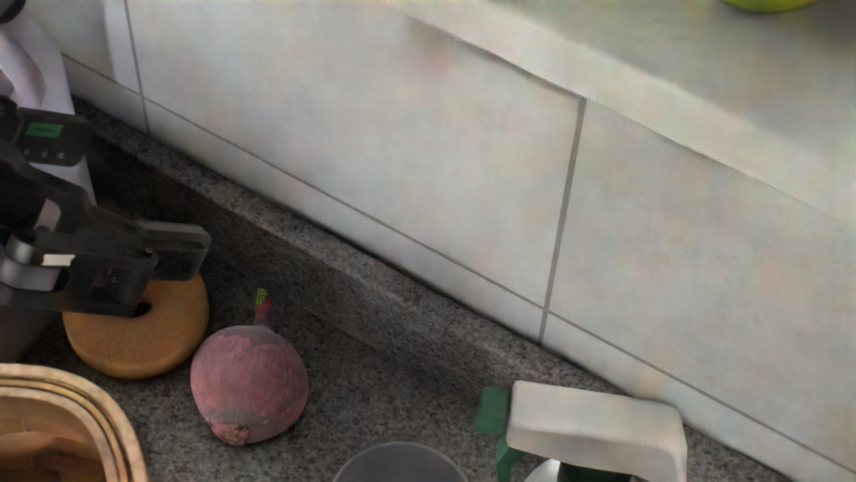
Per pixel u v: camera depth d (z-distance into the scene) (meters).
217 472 0.845
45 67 0.776
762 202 0.644
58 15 0.884
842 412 0.717
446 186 0.776
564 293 0.784
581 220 0.730
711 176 0.652
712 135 0.340
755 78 0.340
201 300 0.880
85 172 0.864
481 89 0.702
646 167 0.673
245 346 0.813
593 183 0.704
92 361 0.867
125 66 0.881
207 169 0.899
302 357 0.898
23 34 0.759
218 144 0.883
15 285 0.459
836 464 0.752
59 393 0.710
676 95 0.338
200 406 0.823
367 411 0.875
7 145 0.525
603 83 0.349
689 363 0.763
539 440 0.604
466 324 0.834
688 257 0.702
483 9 0.355
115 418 0.700
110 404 0.705
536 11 0.351
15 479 0.762
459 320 0.835
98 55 0.891
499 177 0.744
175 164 0.900
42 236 0.465
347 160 0.813
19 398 0.707
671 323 0.748
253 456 0.853
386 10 0.700
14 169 0.489
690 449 0.787
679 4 0.355
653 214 0.694
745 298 0.699
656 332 0.761
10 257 0.457
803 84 0.340
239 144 0.869
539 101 0.683
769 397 0.744
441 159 0.762
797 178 0.334
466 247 0.807
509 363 0.821
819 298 0.667
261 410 0.810
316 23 0.740
